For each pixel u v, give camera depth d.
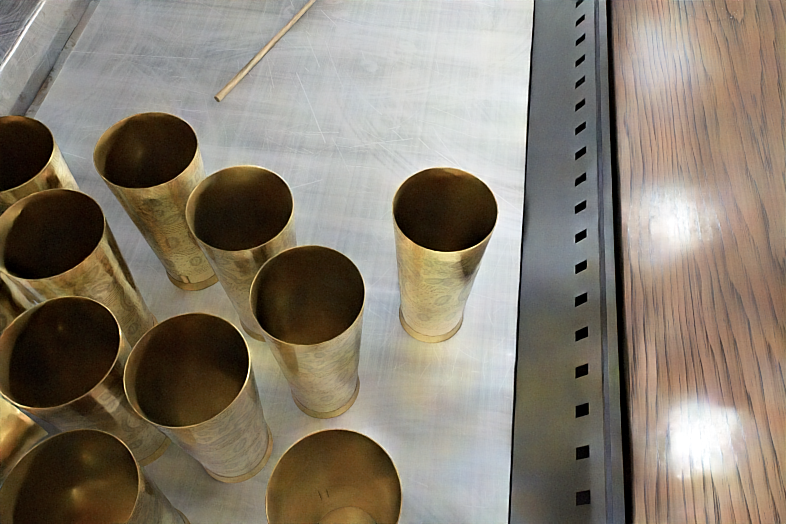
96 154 0.490
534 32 0.792
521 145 0.704
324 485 0.454
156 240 0.535
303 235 0.642
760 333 0.482
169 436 0.407
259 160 0.690
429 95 0.741
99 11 0.807
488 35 0.793
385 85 0.748
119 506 0.478
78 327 0.454
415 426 0.545
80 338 0.464
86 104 0.727
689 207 0.540
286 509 0.410
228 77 0.752
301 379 0.469
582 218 0.573
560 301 0.555
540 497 0.488
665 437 0.441
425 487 0.520
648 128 0.584
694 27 0.653
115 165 0.518
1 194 0.469
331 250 0.447
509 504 0.533
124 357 0.416
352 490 0.472
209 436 0.407
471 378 0.568
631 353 0.472
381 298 0.607
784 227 0.530
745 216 0.536
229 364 0.474
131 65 0.760
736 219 0.534
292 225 0.470
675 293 0.498
